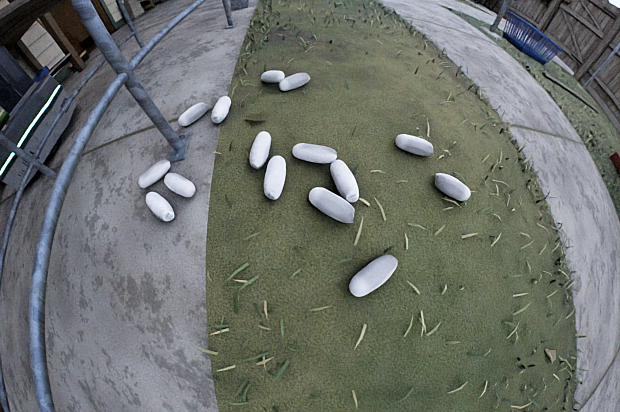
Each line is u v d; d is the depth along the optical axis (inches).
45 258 3.53
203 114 16.01
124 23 58.49
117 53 6.25
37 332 2.41
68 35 43.52
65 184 4.69
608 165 15.76
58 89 14.82
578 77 44.94
